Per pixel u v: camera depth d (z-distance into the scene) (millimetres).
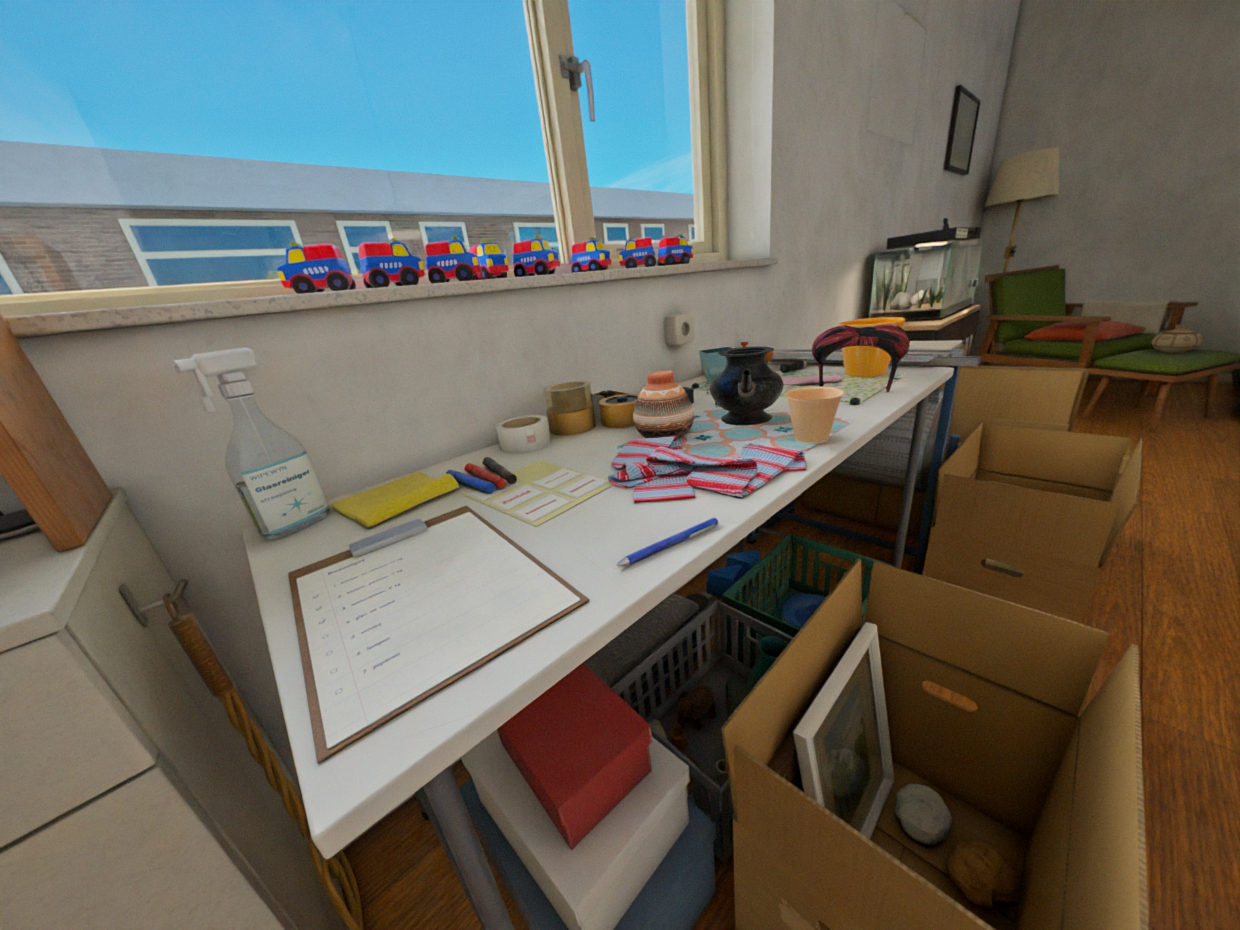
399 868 876
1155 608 1252
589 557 480
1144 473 1950
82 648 347
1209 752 897
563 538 525
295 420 720
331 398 748
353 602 446
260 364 675
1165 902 706
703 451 738
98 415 575
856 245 2021
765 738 636
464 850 362
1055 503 990
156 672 454
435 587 454
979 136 2970
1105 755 537
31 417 434
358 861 896
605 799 602
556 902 606
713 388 848
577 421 921
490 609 409
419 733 300
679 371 1353
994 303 3078
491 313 908
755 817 562
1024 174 2977
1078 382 1302
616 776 606
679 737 947
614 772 593
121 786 367
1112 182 2947
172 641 538
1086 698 1032
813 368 1266
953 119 2513
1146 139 2794
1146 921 357
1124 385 3092
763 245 1559
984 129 3015
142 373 594
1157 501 1739
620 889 597
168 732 420
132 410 595
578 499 620
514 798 649
